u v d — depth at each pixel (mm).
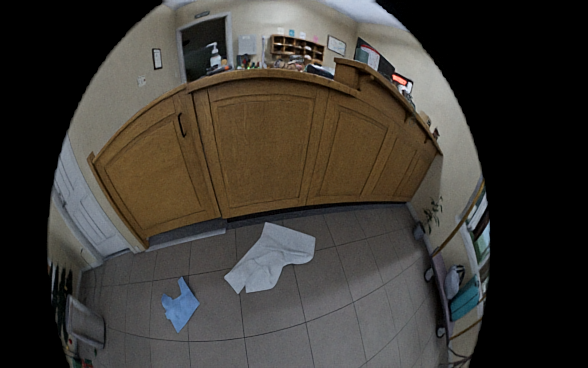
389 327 748
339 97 493
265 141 674
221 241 1072
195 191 806
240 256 1019
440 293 588
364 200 1188
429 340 570
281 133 652
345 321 811
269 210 1148
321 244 1077
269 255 1012
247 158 730
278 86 457
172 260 985
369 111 526
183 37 1073
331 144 733
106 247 844
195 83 331
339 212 1241
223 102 473
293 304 875
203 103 441
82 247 520
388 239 1125
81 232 466
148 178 598
